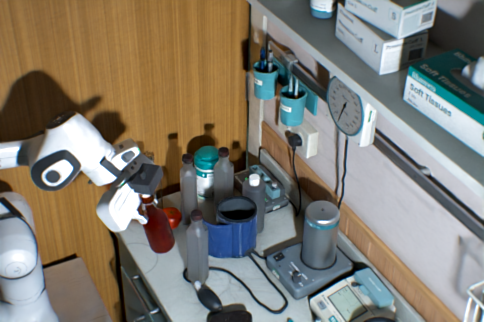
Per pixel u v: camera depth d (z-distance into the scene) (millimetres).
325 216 2036
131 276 2388
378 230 2065
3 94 2029
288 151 2366
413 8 1491
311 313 2054
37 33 1992
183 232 2286
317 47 1637
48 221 2328
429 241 1876
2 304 2090
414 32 1529
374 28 1548
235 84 2455
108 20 2085
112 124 2271
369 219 2089
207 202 2389
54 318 2174
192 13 2223
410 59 1565
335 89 1873
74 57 2087
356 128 1840
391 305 1995
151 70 2248
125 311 2726
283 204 2362
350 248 2161
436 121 1425
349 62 1592
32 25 1973
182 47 2266
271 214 2350
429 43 1652
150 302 2270
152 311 2167
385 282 2059
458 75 1429
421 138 1399
